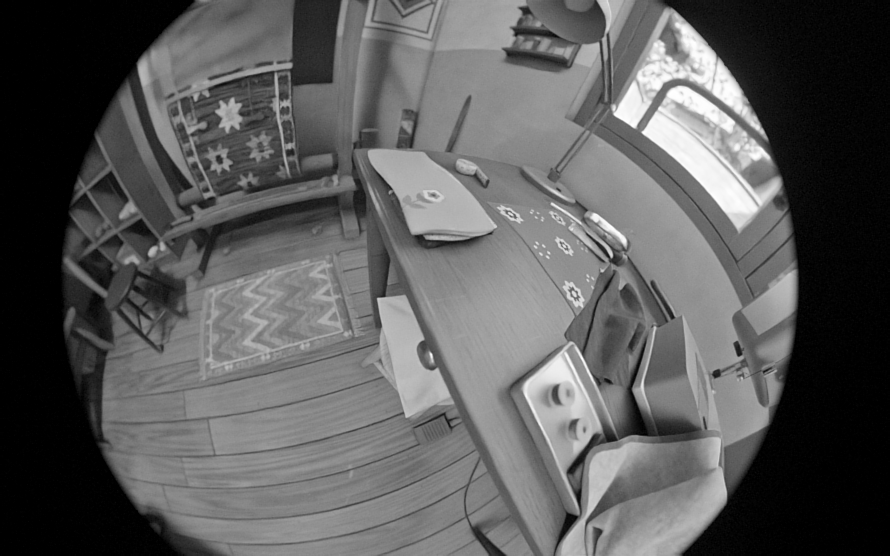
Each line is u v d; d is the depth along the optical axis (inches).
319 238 42.26
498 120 22.84
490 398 4.30
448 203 7.00
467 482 21.84
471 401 4.17
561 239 10.05
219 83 8.49
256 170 24.78
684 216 7.33
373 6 13.04
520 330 5.67
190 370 17.66
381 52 23.94
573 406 4.39
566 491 2.55
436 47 25.14
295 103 26.45
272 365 25.09
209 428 14.51
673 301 9.67
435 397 13.04
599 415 4.13
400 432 25.20
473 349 4.98
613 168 12.37
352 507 16.10
